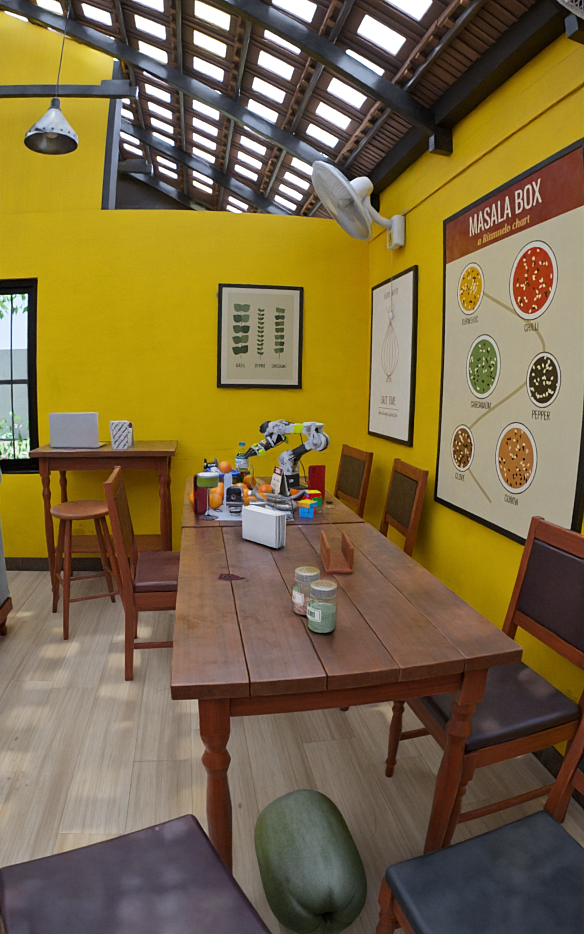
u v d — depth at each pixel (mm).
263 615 1074
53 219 2876
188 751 1611
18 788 1333
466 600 2098
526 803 1318
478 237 1886
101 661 2169
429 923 657
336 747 1655
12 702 1781
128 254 3001
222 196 4615
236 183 3968
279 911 886
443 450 2284
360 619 1059
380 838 1236
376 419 3170
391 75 1963
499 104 1642
